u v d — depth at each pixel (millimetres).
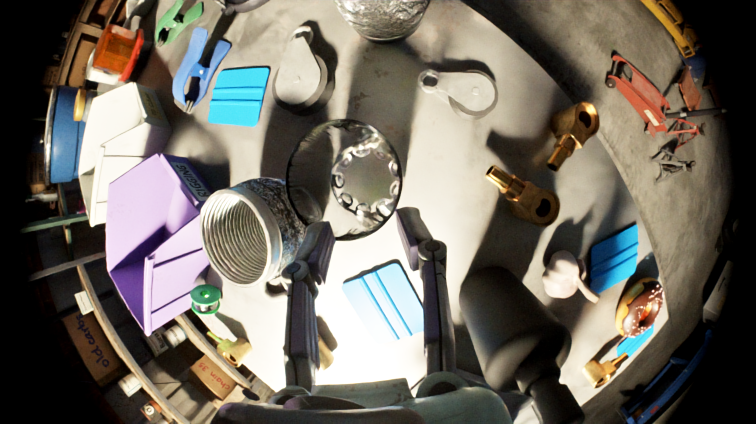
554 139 186
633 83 639
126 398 479
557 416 61
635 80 629
